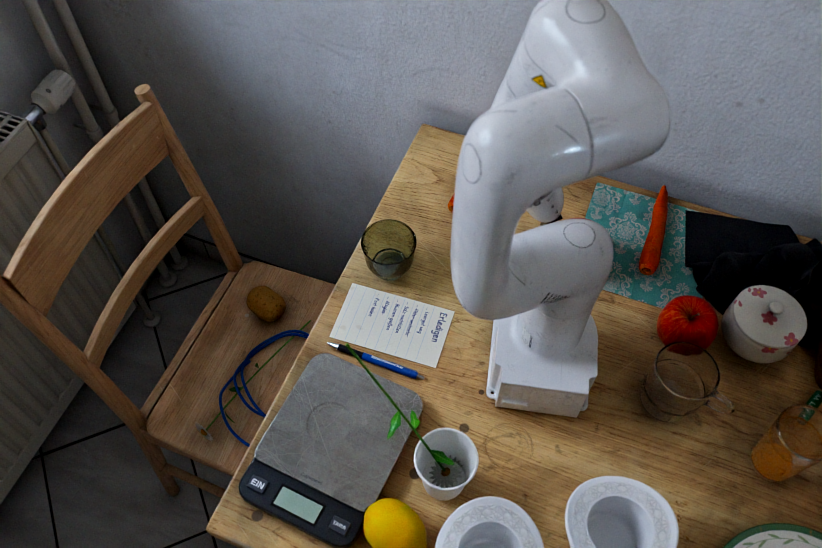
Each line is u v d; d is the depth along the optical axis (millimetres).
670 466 936
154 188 1820
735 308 972
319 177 1519
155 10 1305
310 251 1775
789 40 912
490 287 711
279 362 1341
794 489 921
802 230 1145
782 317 957
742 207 1154
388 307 1054
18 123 1240
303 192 1585
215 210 1337
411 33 1128
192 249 1992
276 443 927
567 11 628
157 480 1683
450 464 871
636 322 1044
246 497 897
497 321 1037
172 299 1932
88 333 1604
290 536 889
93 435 1740
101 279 1580
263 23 1230
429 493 906
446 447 914
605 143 599
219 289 1445
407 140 1326
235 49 1307
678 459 940
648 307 1056
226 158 1593
